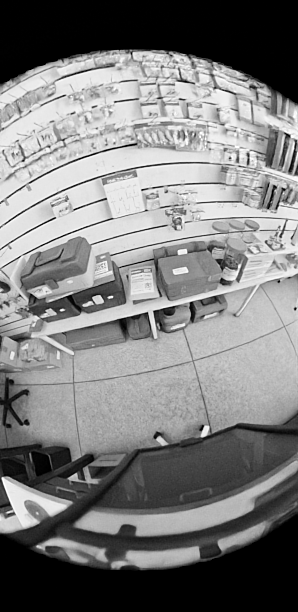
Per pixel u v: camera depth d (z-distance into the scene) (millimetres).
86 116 221
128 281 857
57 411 1054
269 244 701
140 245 835
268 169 394
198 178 520
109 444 867
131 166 466
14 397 1051
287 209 590
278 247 667
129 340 1289
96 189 533
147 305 827
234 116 192
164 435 849
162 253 792
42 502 182
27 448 725
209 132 296
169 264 758
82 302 763
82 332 1198
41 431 959
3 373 1333
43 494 221
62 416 1026
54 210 526
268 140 226
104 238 760
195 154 416
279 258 900
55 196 500
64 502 206
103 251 829
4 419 938
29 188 438
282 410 678
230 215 694
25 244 667
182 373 1064
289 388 744
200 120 266
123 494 153
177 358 1132
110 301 807
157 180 531
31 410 1075
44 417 1032
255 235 776
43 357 1163
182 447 412
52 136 266
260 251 622
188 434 818
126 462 328
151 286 788
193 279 686
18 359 1167
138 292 787
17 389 1207
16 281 643
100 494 145
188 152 411
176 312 1080
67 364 1274
